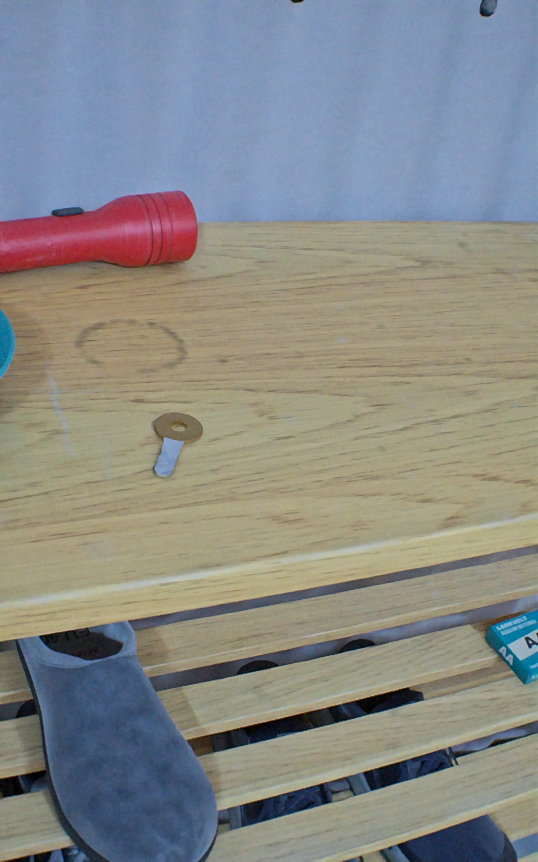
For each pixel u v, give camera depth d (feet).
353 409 1.702
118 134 2.050
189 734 2.376
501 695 2.631
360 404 1.719
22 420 1.511
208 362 1.741
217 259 2.077
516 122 2.446
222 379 1.705
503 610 3.859
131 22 1.911
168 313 1.856
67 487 1.404
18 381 1.593
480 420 1.748
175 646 2.575
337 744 2.408
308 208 2.360
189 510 1.413
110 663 2.150
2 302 1.784
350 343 1.886
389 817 2.256
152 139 2.126
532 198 2.659
